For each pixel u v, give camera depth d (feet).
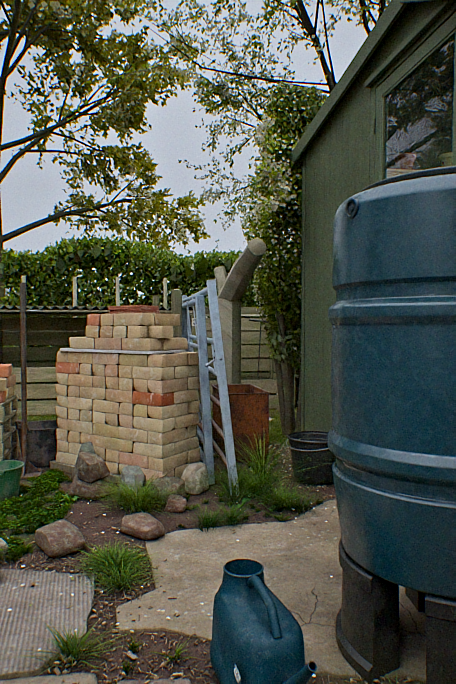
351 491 4.845
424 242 4.262
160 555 7.272
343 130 11.029
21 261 21.915
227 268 23.062
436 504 4.279
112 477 10.701
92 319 11.004
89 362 11.089
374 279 4.543
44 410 18.293
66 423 11.558
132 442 10.436
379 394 4.513
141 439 10.290
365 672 4.760
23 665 4.974
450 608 4.315
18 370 18.117
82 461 9.658
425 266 4.260
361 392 4.669
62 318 20.722
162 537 7.884
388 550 4.567
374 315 4.499
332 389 5.237
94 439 11.057
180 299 13.307
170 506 8.959
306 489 10.228
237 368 14.788
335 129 11.453
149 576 6.675
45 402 18.291
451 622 4.353
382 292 4.525
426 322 4.254
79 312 19.583
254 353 22.040
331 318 5.130
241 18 25.496
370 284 4.616
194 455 10.758
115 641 5.380
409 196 4.322
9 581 6.579
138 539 7.866
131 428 10.461
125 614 5.810
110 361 10.734
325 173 12.034
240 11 26.266
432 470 4.235
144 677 4.863
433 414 4.254
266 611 4.619
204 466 10.170
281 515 8.836
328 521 8.515
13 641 5.345
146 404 10.197
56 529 7.463
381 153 9.423
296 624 4.478
